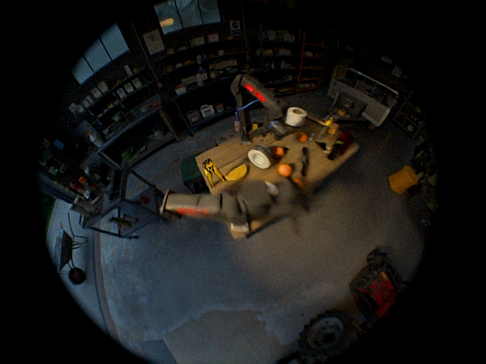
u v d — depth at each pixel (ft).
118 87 4.004
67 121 2.892
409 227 2.532
